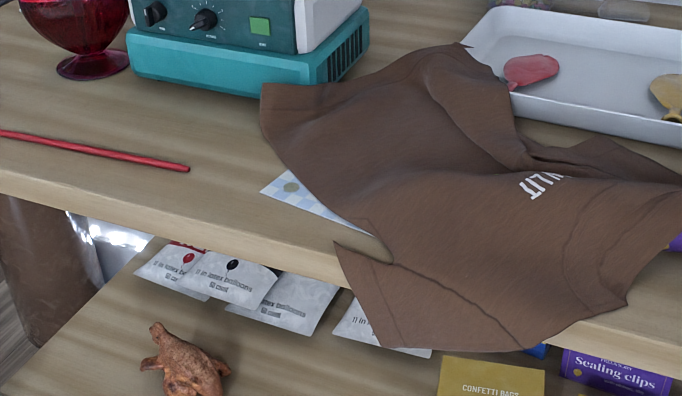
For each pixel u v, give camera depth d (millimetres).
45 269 1455
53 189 663
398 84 776
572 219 539
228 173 660
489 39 848
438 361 1133
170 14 739
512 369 999
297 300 1197
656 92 727
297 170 654
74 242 1472
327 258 569
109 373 1137
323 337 1181
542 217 542
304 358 1147
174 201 629
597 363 1055
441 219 554
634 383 1042
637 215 532
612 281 527
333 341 1173
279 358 1149
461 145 678
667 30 799
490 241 544
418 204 563
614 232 534
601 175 609
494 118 685
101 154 686
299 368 1131
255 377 1120
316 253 571
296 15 687
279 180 646
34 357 1168
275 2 683
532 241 541
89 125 737
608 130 680
